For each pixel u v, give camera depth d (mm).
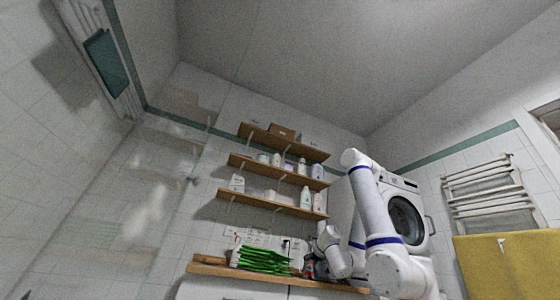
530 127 1162
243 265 1106
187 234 1320
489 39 1458
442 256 1387
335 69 1831
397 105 2103
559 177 1003
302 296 936
